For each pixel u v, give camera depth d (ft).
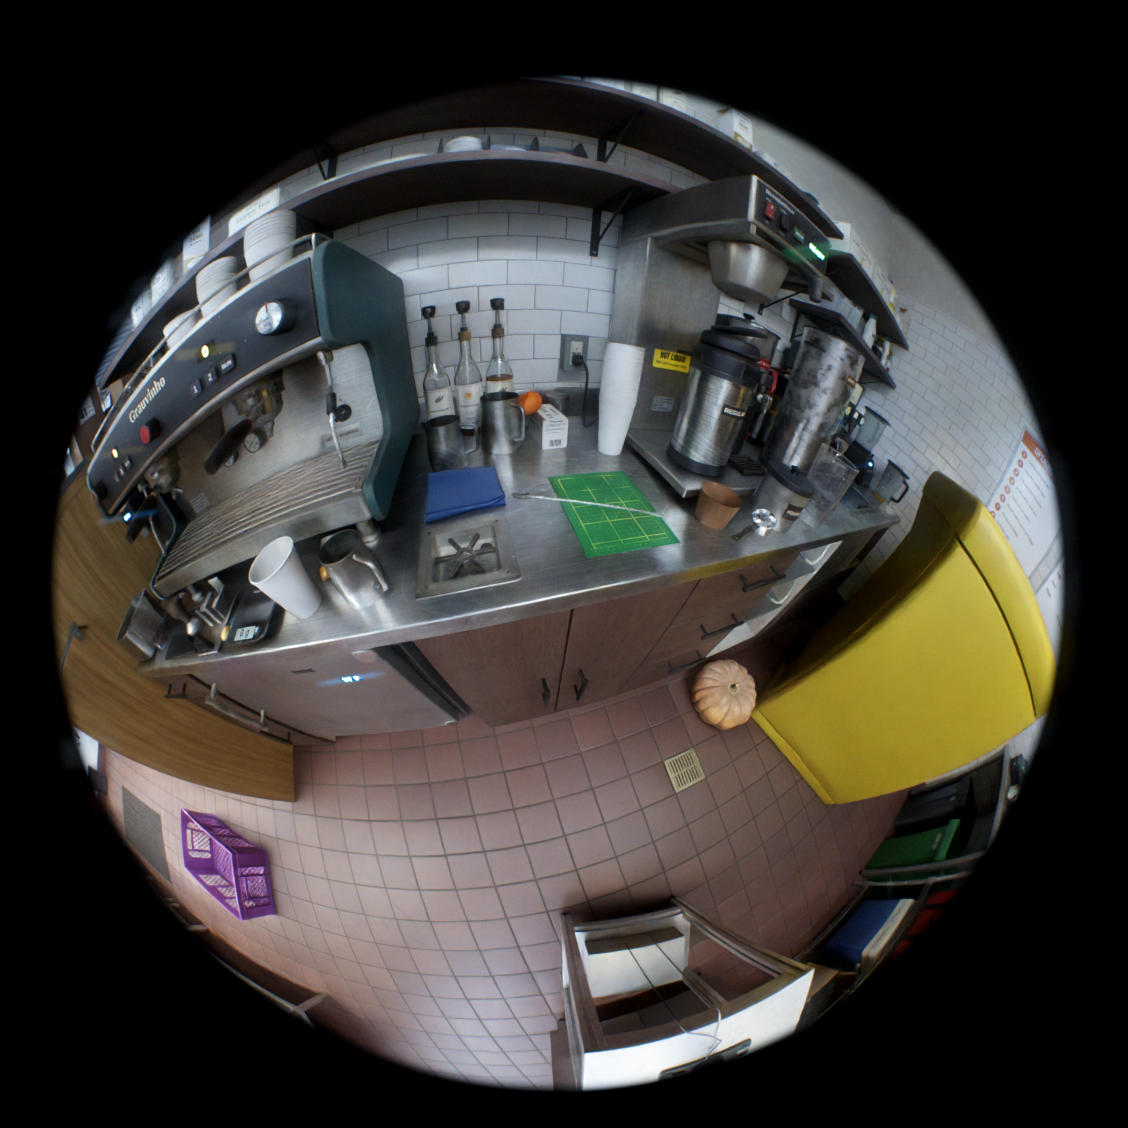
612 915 1.852
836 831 1.960
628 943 1.259
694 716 3.636
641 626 1.927
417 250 1.028
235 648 0.902
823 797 2.381
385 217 0.627
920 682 1.120
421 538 1.457
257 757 1.912
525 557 1.402
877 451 2.878
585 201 0.845
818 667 2.403
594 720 3.620
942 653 0.880
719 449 1.680
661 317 1.502
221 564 0.904
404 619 1.144
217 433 0.798
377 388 1.156
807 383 1.572
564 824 2.718
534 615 1.329
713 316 1.484
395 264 1.063
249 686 1.232
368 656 1.328
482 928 1.650
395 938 1.246
